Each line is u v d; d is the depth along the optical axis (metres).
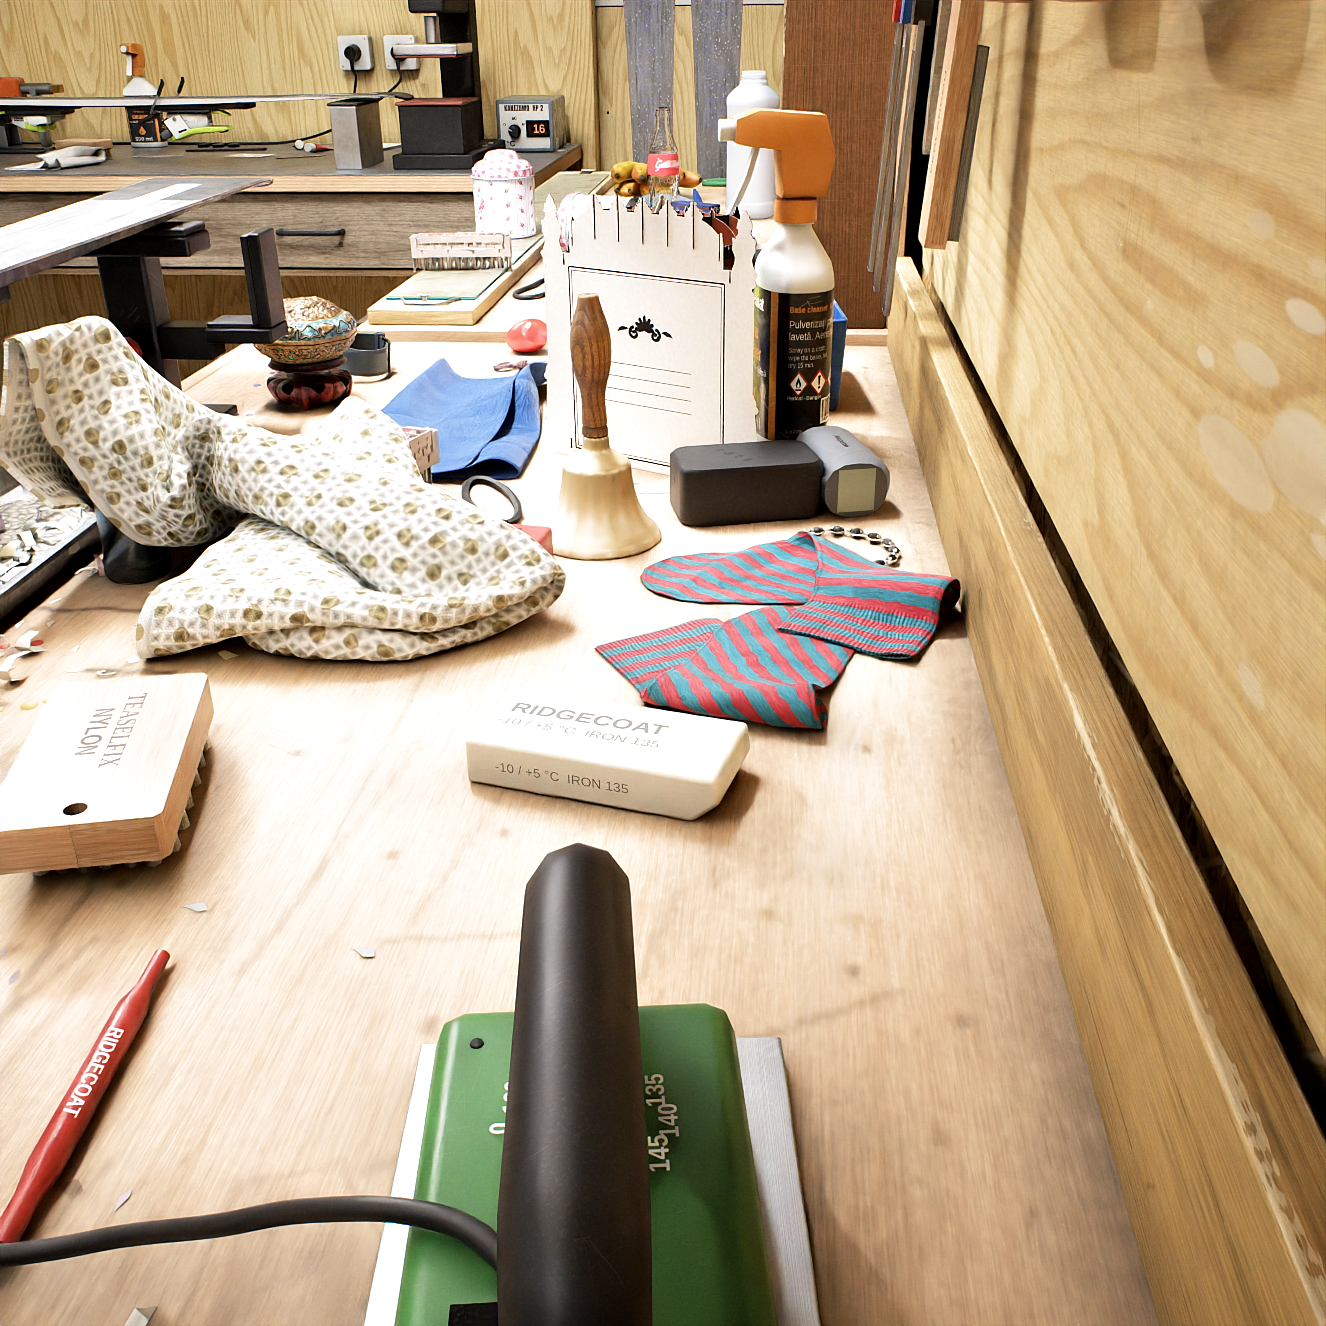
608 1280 0.236
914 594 0.741
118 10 3.423
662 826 0.569
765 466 0.885
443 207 2.895
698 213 0.897
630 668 0.699
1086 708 0.472
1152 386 0.453
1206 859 0.444
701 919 0.510
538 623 0.757
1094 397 0.537
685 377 0.953
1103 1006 0.417
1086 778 0.448
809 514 0.904
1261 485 0.348
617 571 0.826
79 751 0.558
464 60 3.079
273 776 0.609
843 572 0.786
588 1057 0.276
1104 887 0.420
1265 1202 0.280
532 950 0.314
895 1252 0.373
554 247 0.976
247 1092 0.431
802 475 0.891
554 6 3.331
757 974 0.481
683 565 0.827
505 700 0.623
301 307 1.138
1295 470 0.326
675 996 0.471
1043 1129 0.413
